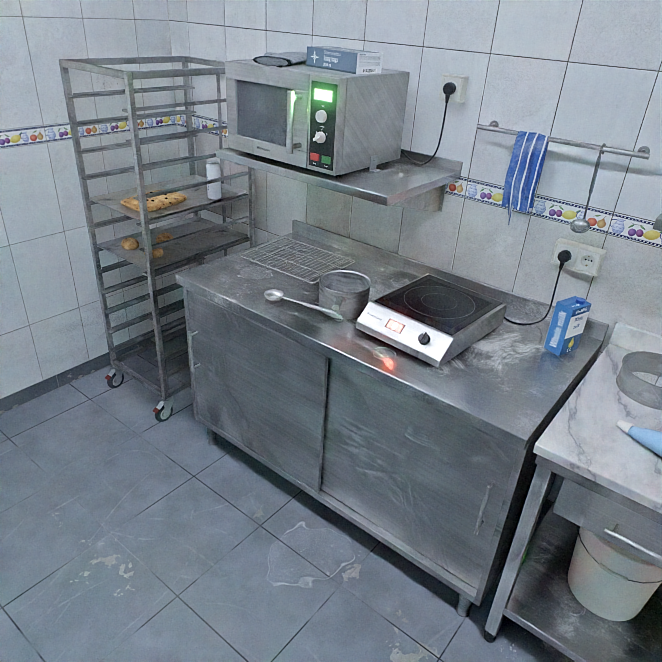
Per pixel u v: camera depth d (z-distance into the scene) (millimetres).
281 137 1918
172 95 2871
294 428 2137
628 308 1866
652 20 1546
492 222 2054
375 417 1870
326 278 2033
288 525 2267
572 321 1768
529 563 1936
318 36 2225
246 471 2513
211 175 2543
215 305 2165
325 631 1893
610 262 1848
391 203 1744
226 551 2145
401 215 2289
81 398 2895
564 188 1853
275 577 2060
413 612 1971
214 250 2642
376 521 2071
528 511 1583
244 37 2459
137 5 2567
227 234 2837
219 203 2563
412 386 1638
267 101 1898
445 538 1873
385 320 1825
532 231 1973
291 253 2445
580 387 1678
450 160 2053
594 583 1733
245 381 2227
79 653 1786
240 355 2183
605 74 1663
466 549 1829
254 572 2073
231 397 2334
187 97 2707
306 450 2140
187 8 2606
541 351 1846
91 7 2414
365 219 2410
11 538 2141
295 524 2274
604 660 1657
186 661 1783
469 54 1886
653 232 1736
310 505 2364
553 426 1510
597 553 1684
